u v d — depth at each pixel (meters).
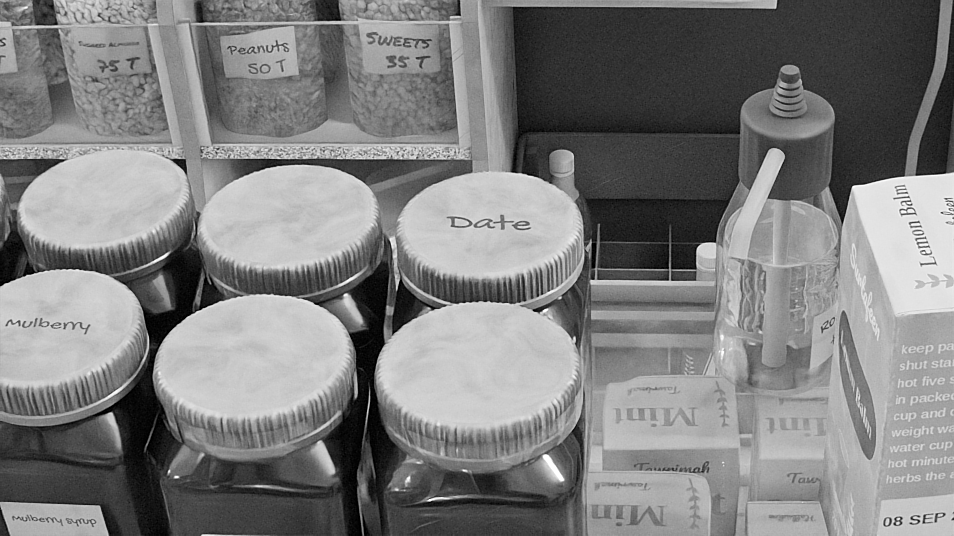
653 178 2.631
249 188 0.937
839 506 0.909
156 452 0.844
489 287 0.875
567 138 2.599
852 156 2.632
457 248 0.890
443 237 0.898
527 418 0.798
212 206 0.925
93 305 0.865
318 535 0.841
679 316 1.084
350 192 0.932
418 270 0.885
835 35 2.517
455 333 0.844
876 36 2.514
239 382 0.822
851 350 0.856
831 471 0.925
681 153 2.603
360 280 0.908
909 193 0.836
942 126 2.592
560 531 0.828
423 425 0.799
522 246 0.890
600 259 2.721
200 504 0.832
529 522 0.824
